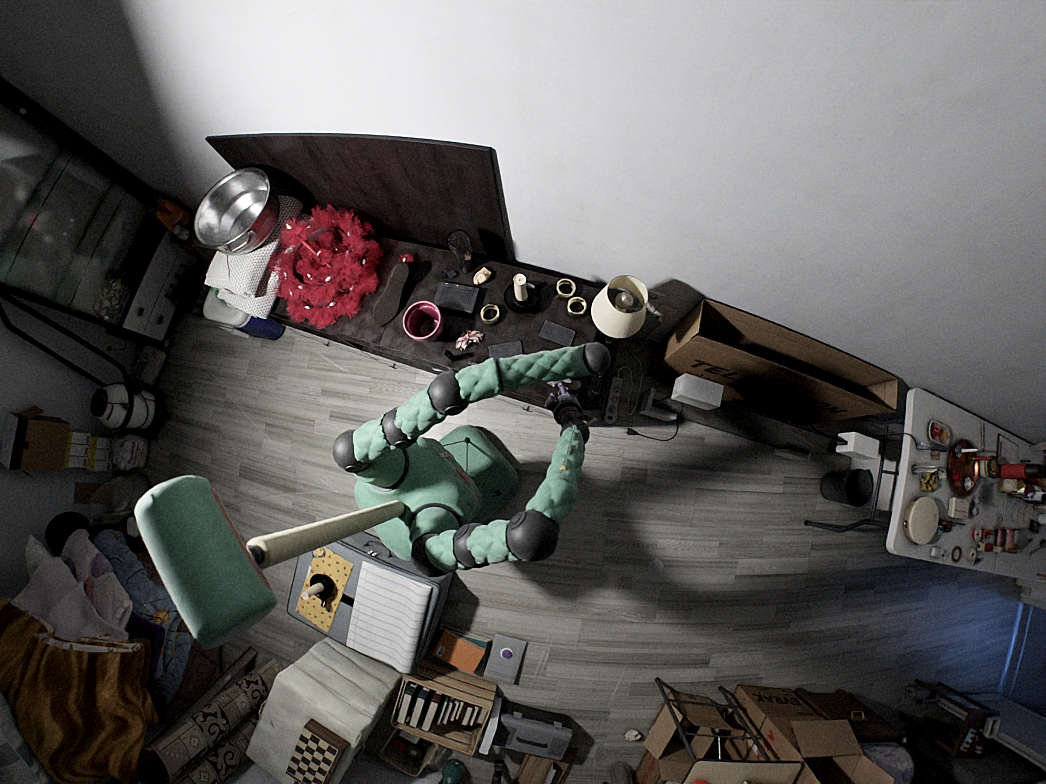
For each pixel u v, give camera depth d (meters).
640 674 1.637
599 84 0.624
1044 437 0.962
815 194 0.662
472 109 0.783
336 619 1.489
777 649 1.603
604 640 1.693
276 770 1.077
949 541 0.997
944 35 0.249
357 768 1.417
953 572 1.559
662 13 0.433
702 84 0.541
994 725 0.921
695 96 0.573
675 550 1.771
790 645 1.599
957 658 1.408
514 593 1.769
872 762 0.824
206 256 1.986
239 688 1.345
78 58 0.591
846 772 0.894
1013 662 1.313
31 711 0.538
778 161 0.632
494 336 1.369
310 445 1.968
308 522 1.880
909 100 0.360
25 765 0.473
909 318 0.861
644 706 1.592
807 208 0.712
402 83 0.732
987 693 1.282
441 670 1.640
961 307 0.689
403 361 1.747
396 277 1.332
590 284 1.543
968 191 0.424
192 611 0.276
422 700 1.423
